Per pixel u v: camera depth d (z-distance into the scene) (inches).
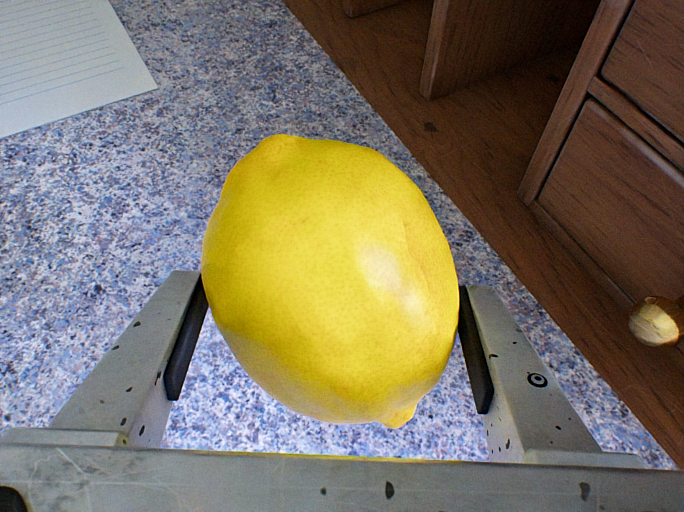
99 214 11.40
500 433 3.89
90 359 9.61
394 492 2.16
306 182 4.02
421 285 4.09
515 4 12.57
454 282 4.56
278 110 13.30
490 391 4.07
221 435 8.94
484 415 4.30
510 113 13.51
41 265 10.67
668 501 2.20
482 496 2.17
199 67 14.13
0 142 12.47
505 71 14.32
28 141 12.51
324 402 4.23
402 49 14.83
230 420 9.08
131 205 11.55
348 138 12.83
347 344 4.00
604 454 3.32
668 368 9.84
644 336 8.25
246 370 4.54
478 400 4.21
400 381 4.23
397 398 4.34
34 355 9.63
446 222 11.51
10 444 2.26
